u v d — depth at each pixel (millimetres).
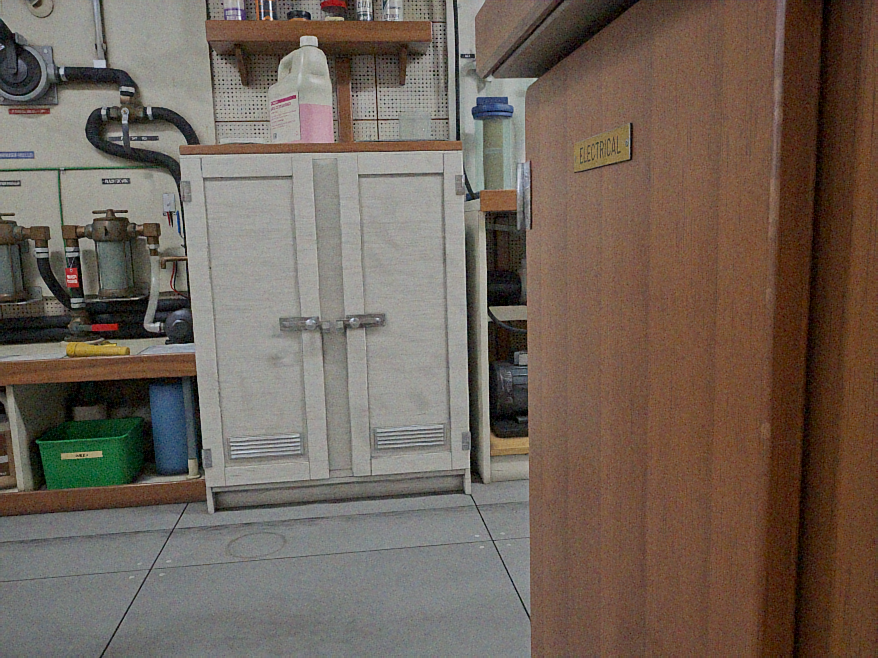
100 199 2268
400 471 1920
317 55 1819
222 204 1772
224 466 1861
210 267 1789
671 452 316
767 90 233
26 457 1943
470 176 2399
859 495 225
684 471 305
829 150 231
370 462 1907
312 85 1814
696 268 286
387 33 2147
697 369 289
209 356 1814
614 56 360
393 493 1986
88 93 2220
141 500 1955
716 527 280
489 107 2177
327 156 1798
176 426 2085
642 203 334
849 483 229
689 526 302
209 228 1776
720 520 276
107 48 2209
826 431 239
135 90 2236
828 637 243
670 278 309
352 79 2327
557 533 504
